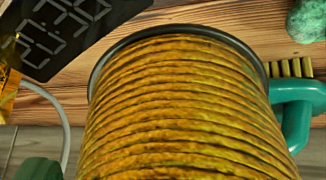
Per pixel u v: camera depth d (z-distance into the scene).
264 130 0.103
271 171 0.090
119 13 0.259
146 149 0.098
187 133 0.098
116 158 0.103
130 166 0.096
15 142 0.539
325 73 0.299
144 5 0.244
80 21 0.279
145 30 0.148
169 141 0.097
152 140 0.100
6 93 0.345
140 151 0.099
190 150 0.093
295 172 0.099
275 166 0.093
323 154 0.351
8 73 0.348
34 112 0.496
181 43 0.136
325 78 0.303
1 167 0.524
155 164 0.093
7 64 0.348
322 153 0.352
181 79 0.118
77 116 0.474
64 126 0.392
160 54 0.134
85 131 0.138
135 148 0.101
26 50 0.326
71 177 0.463
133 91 0.123
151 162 0.094
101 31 0.282
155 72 0.126
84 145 0.128
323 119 0.350
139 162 0.096
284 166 0.095
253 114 0.108
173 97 0.112
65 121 0.395
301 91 0.277
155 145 0.098
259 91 0.125
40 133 0.527
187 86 0.115
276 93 0.287
